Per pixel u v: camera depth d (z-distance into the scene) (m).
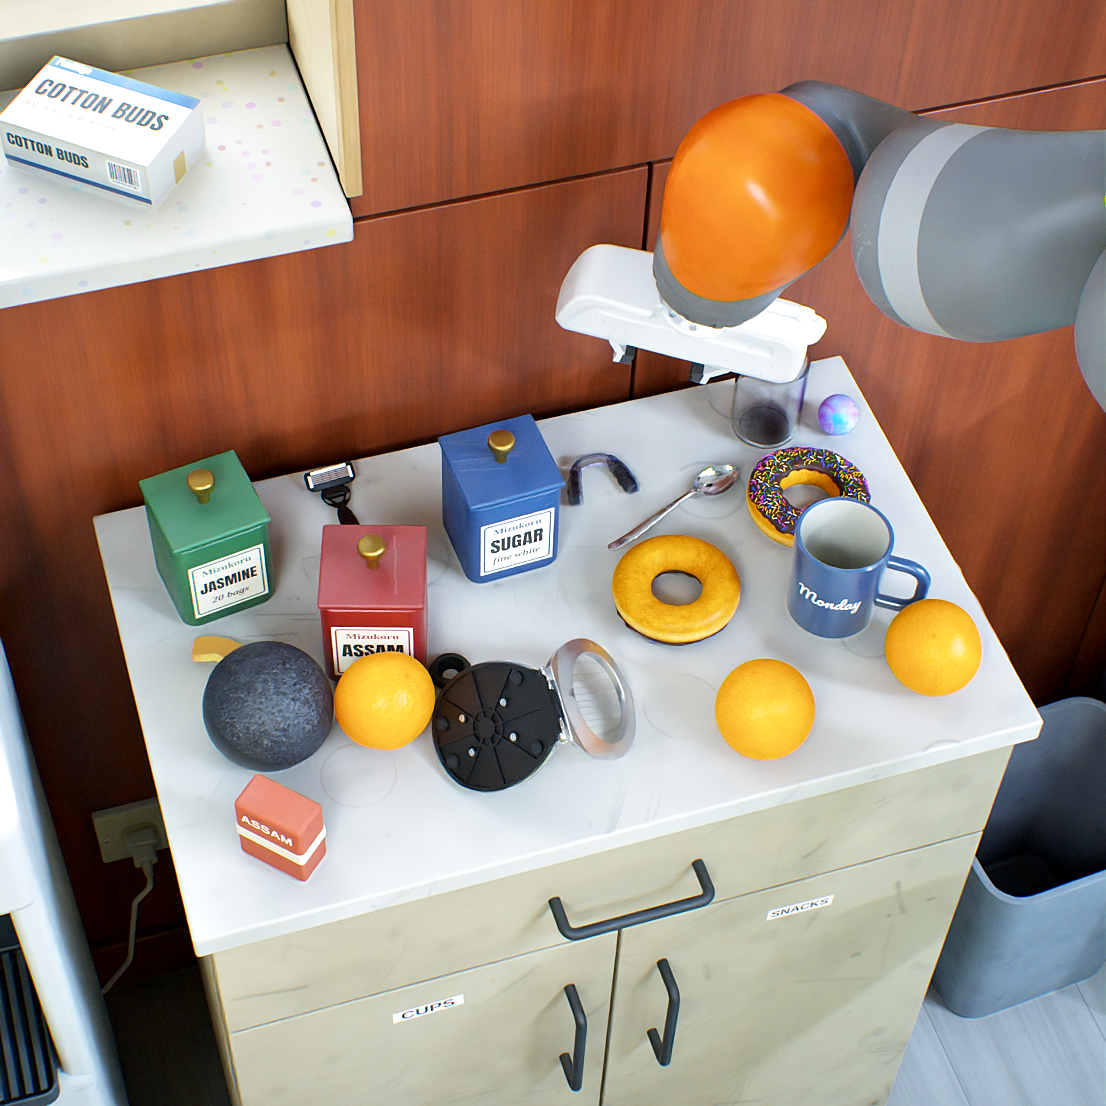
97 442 1.755
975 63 1.733
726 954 1.842
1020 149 1.302
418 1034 1.778
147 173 1.589
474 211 1.687
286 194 1.635
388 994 1.707
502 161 1.657
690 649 1.709
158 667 1.685
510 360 1.833
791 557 1.697
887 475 1.831
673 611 1.692
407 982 1.701
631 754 1.645
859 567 1.737
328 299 1.712
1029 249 1.289
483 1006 1.775
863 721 1.670
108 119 1.616
